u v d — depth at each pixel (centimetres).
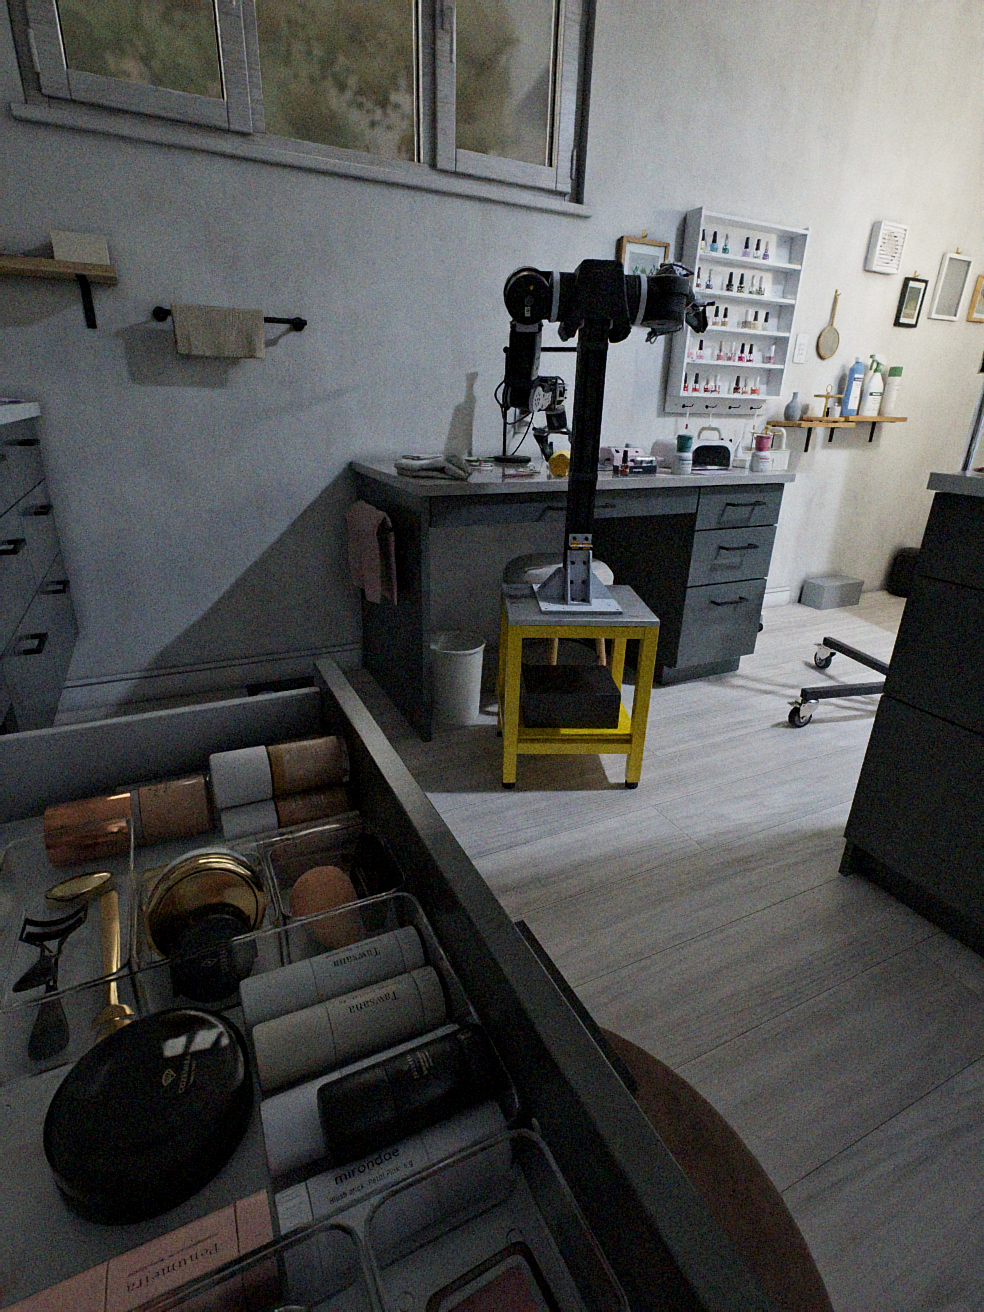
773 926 129.2
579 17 206.3
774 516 226.2
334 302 201.0
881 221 279.1
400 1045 32.0
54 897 42.8
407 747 191.1
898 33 256.1
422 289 210.9
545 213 219.9
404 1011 33.9
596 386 151.1
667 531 223.9
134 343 182.5
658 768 184.0
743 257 249.9
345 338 205.7
